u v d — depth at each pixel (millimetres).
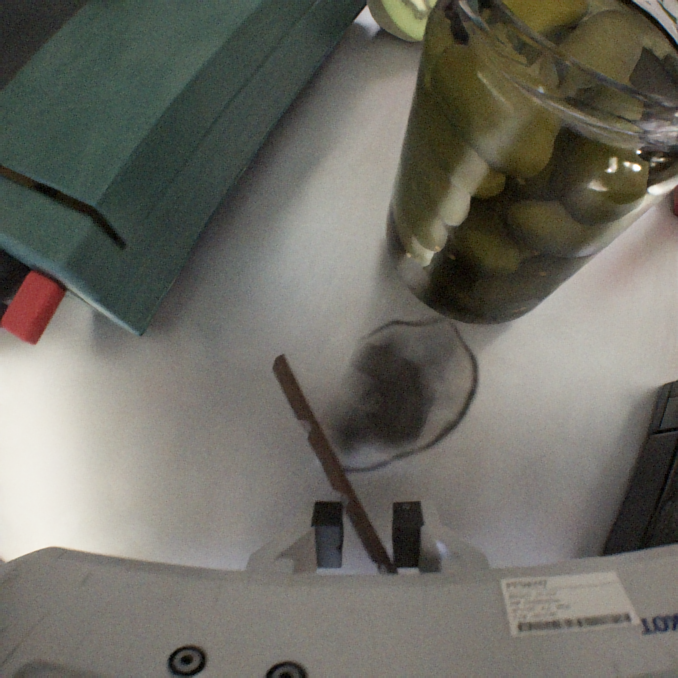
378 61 271
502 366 217
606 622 81
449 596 96
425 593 97
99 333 214
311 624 89
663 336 225
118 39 156
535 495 200
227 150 201
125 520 190
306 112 256
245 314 220
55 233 133
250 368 212
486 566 115
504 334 222
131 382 208
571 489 201
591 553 192
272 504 195
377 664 78
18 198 137
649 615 80
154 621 87
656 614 80
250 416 206
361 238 233
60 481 193
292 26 200
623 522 189
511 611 89
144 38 156
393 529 152
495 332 222
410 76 268
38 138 141
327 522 141
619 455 206
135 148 140
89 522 188
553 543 194
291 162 245
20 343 211
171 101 146
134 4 163
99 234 143
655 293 233
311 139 250
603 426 210
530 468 204
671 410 197
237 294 222
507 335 222
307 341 217
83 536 186
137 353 212
